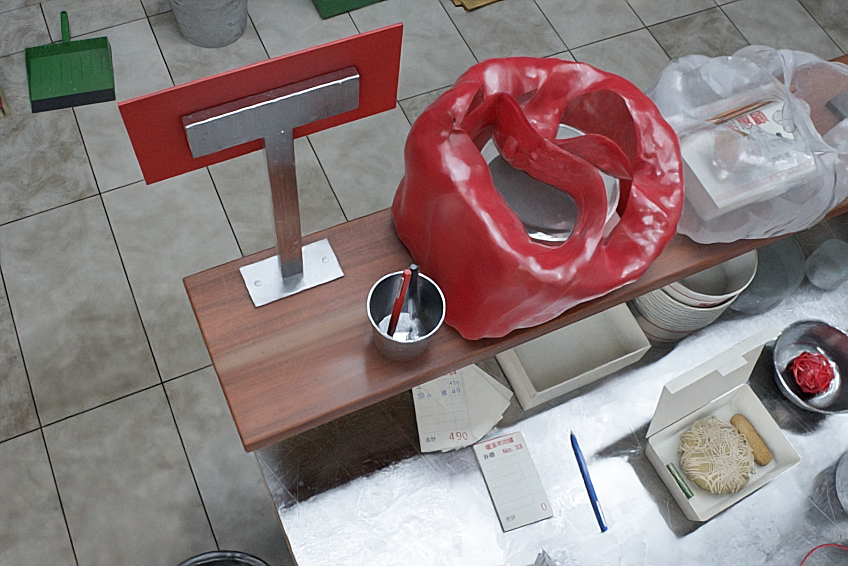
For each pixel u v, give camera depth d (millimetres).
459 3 2646
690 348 1198
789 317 1234
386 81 673
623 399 1154
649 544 1062
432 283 796
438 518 1060
